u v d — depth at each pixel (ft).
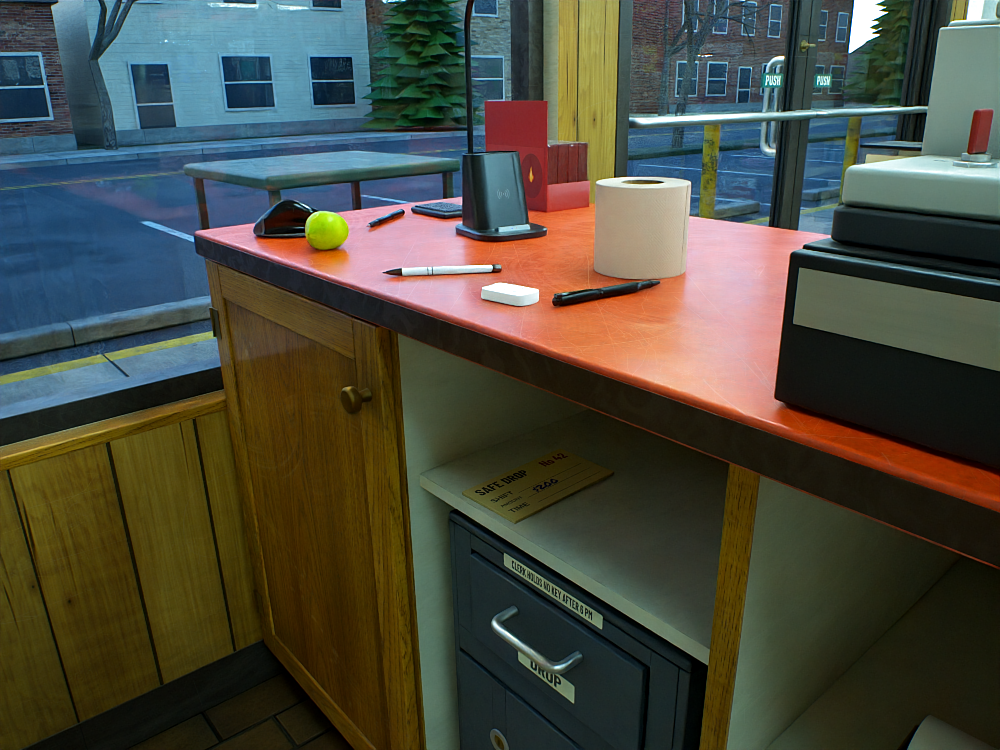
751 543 1.809
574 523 2.710
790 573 2.021
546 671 2.531
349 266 3.081
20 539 3.879
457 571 3.121
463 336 2.334
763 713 2.157
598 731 2.605
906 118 9.536
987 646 2.619
